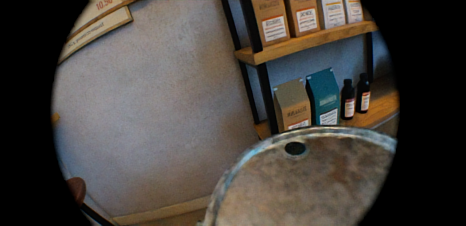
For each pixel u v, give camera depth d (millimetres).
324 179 291
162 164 907
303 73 785
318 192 272
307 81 565
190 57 689
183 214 1082
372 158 284
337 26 473
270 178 338
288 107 550
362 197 228
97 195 961
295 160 359
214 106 798
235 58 715
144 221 1093
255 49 412
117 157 852
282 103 551
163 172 933
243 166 395
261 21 446
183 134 842
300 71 778
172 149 873
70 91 667
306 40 406
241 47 698
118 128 781
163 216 1085
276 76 774
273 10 434
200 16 626
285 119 567
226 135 879
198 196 1056
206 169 962
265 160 390
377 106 630
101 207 1016
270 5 428
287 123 574
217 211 304
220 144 899
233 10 632
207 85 750
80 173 870
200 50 682
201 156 917
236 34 644
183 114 795
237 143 911
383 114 572
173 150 876
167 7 596
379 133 308
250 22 383
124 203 1014
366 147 314
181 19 622
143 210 1063
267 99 476
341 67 796
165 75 707
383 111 587
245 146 927
